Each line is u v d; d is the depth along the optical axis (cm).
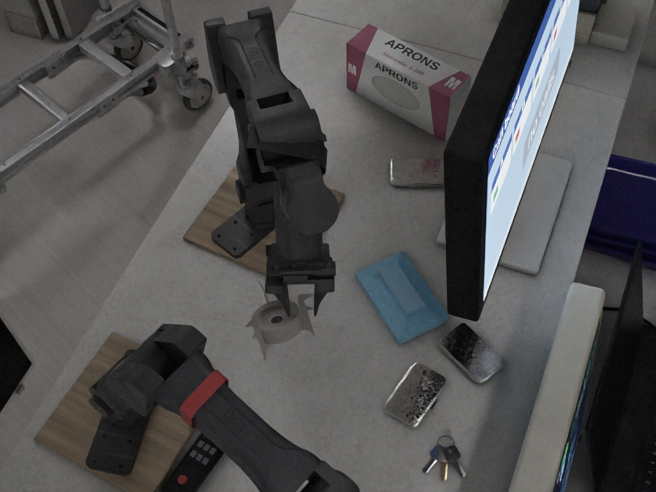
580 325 119.0
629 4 185.7
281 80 104.5
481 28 182.3
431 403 134.2
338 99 171.7
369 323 143.4
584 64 175.8
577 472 154.1
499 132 106.6
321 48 179.8
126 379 92.6
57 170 298.8
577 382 114.2
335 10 186.3
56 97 318.2
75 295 270.4
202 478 127.7
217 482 128.9
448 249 118.7
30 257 278.7
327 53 179.0
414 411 133.5
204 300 146.5
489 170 106.5
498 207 120.7
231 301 146.3
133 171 297.8
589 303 120.9
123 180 295.7
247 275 149.1
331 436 132.6
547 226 151.4
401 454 130.7
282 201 98.8
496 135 105.8
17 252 279.9
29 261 277.9
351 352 140.5
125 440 130.8
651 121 200.0
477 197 107.4
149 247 152.8
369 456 130.7
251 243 150.5
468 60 177.0
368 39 163.8
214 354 140.8
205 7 344.0
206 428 91.7
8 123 311.5
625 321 146.7
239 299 146.5
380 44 163.0
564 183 156.7
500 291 146.3
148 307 146.0
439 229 153.7
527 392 135.9
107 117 312.1
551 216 152.6
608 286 175.4
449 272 123.1
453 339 140.2
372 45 162.9
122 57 322.8
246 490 128.1
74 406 135.2
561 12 132.8
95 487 128.8
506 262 147.7
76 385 137.2
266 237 152.4
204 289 147.7
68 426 133.3
